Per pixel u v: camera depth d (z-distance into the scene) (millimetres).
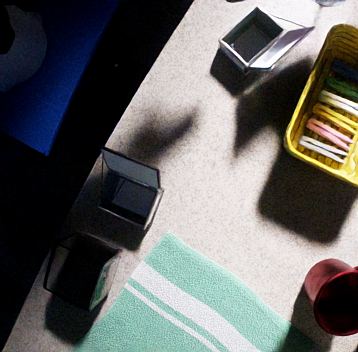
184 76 426
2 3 566
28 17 504
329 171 329
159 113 432
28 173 1466
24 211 1471
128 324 436
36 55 526
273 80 406
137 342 435
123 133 441
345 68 376
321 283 336
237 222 414
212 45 419
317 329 395
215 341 415
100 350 444
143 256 436
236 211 415
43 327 467
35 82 547
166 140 430
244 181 413
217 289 414
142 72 1353
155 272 428
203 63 422
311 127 385
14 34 458
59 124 542
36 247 1460
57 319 461
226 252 417
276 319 400
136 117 438
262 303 403
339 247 391
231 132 416
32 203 1462
